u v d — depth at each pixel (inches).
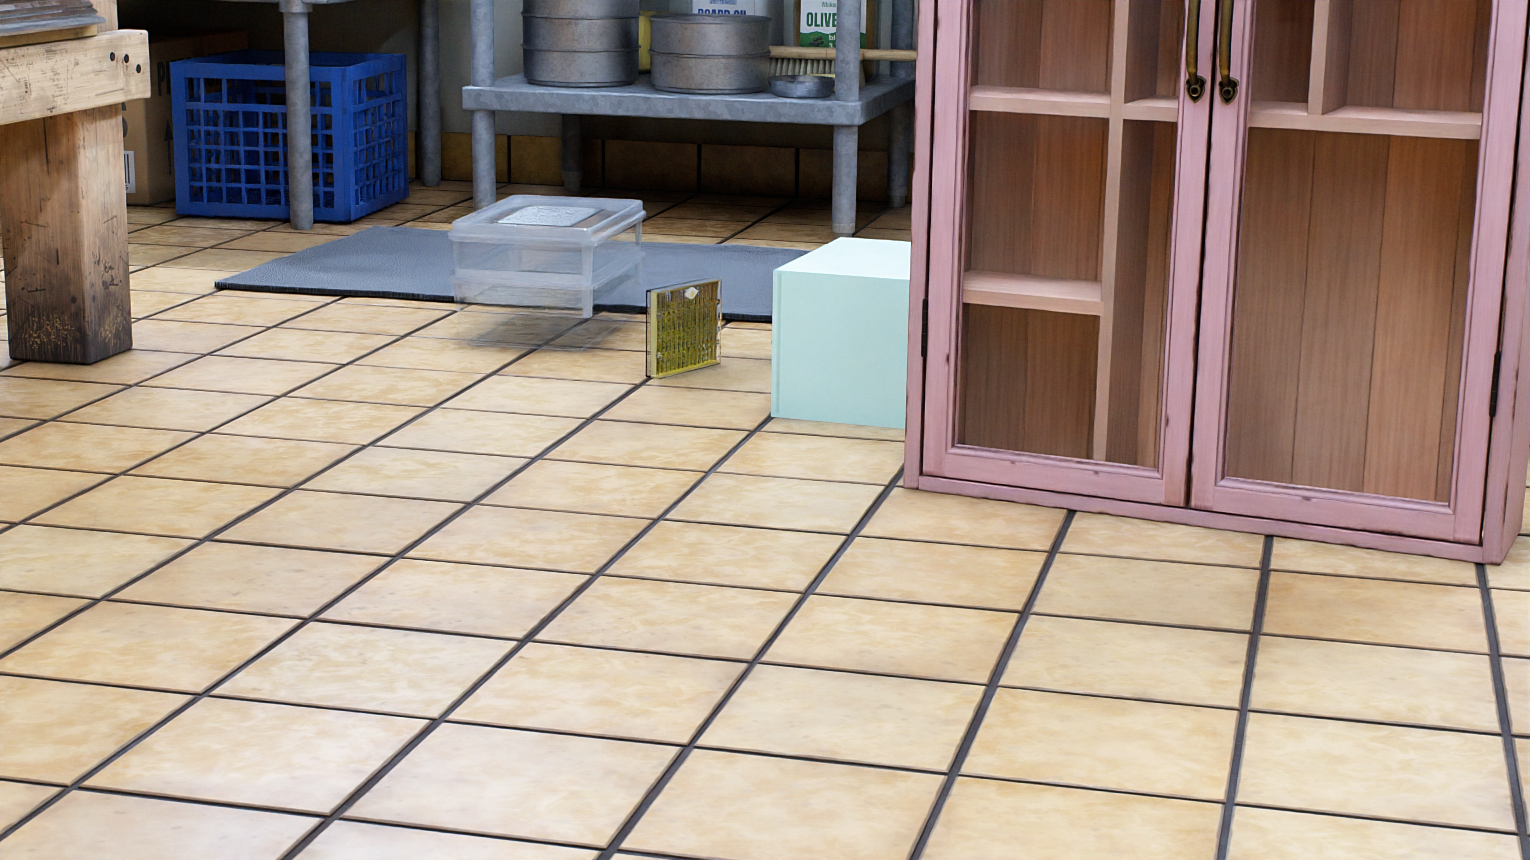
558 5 165.00
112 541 90.34
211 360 122.75
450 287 143.19
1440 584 87.84
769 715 73.04
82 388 115.92
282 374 119.71
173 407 112.21
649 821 64.87
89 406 112.16
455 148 190.91
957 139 95.59
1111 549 91.37
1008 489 97.76
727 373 121.59
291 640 79.30
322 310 136.62
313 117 193.58
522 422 110.36
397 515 94.48
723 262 153.50
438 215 173.36
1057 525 94.56
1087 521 95.21
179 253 155.14
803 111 160.22
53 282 120.26
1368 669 78.13
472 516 94.53
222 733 70.87
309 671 76.33
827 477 101.37
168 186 178.10
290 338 128.60
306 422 109.69
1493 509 89.64
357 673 76.22
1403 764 69.89
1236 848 63.72
